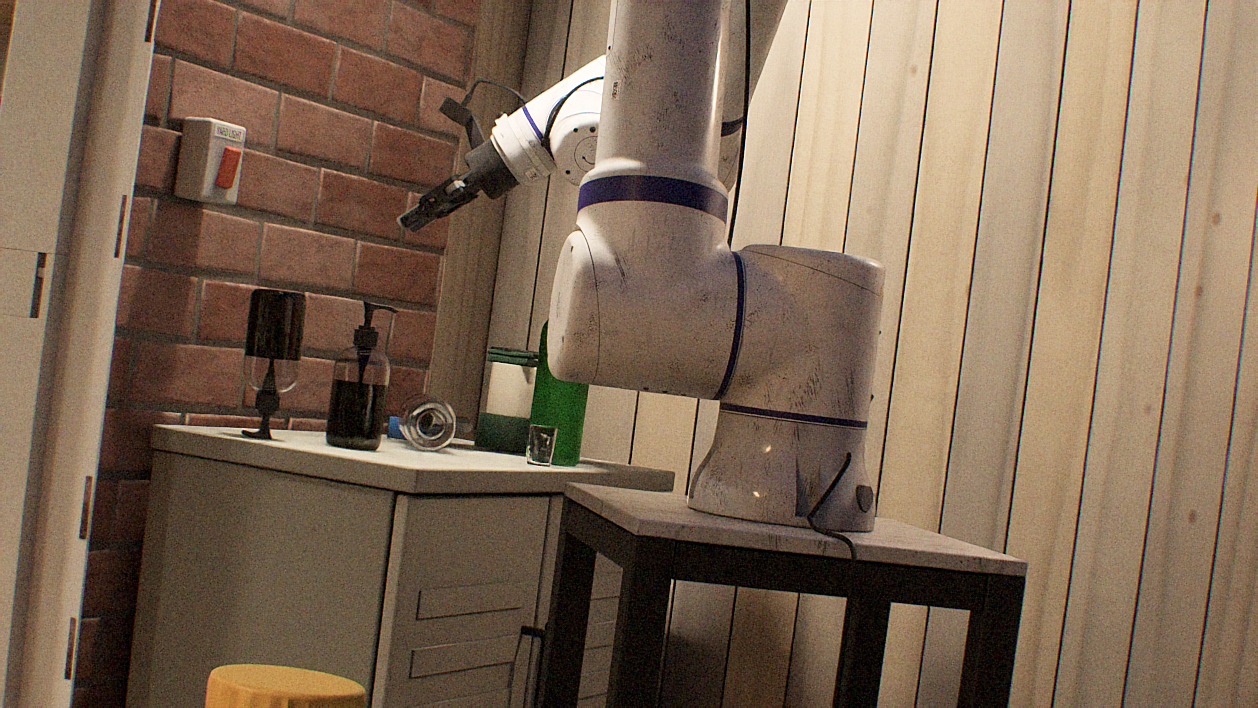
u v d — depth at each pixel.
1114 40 2.921
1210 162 2.855
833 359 2.125
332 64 2.813
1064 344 2.927
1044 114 2.957
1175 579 2.841
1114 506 2.883
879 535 2.131
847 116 3.083
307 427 2.861
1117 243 2.904
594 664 2.884
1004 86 2.984
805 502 2.119
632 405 3.198
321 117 2.805
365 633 2.378
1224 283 2.838
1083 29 2.941
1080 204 2.929
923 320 3.016
